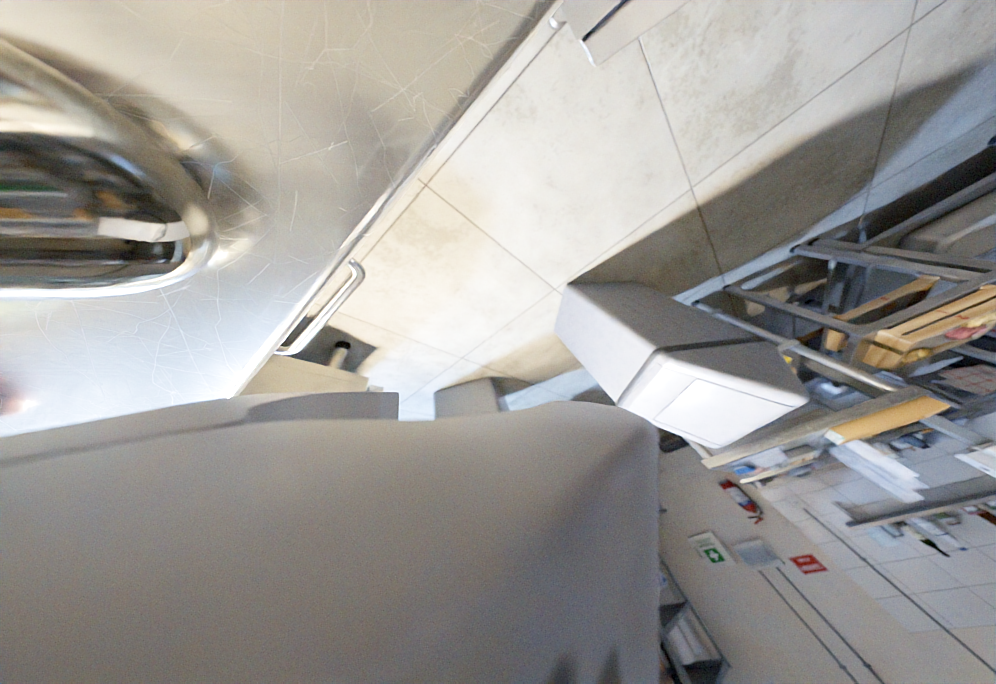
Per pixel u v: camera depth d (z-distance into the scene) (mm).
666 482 3182
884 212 1204
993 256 1746
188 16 57
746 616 2281
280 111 71
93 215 53
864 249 1085
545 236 921
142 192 59
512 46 72
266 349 129
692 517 2858
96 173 53
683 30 606
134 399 134
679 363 616
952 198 988
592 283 1107
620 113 699
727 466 1034
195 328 112
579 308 1003
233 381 139
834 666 1917
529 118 665
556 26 551
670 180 868
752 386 555
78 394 124
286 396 62
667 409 723
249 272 100
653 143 772
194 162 75
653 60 634
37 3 53
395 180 88
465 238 864
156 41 59
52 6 53
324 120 74
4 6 52
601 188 838
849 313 981
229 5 57
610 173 809
